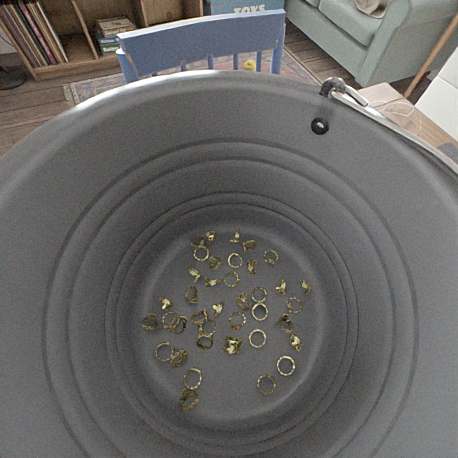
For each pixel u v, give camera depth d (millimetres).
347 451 178
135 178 271
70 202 215
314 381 319
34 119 1544
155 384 311
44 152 185
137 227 314
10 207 169
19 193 174
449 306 182
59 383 177
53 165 193
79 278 238
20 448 127
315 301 382
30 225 183
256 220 419
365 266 288
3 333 153
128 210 287
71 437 154
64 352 195
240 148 303
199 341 340
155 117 242
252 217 414
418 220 218
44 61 1667
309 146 279
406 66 1792
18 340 160
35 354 168
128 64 510
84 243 240
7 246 167
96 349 239
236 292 380
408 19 1409
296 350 336
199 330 342
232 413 307
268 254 414
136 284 352
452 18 1626
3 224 165
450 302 183
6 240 166
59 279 211
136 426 215
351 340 292
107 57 1796
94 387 208
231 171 333
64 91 1693
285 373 332
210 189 354
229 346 337
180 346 339
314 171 298
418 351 192
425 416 157
